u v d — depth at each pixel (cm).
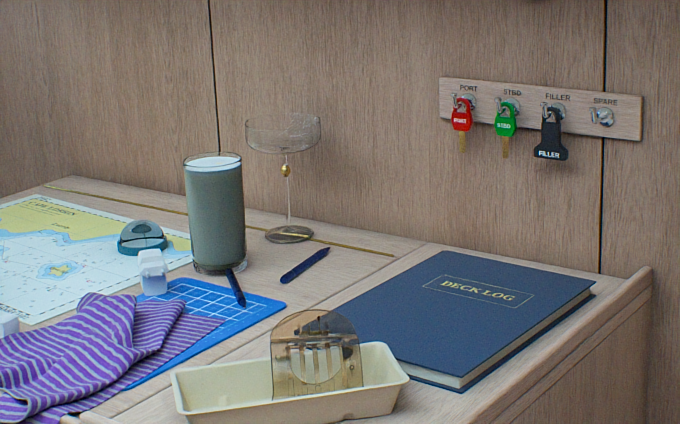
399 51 149.0
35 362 118.1
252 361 111.3
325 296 137.0
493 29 139.7
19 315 135.0
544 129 135.8
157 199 179.4
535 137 140.3
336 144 159.5
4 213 175.3
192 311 133.6
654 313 136.9
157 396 113.5
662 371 138.3
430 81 147.3
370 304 128.8
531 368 110.8
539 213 142.9
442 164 149.7
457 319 123.5
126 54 180.2
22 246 159.6
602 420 128.8
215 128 172.8
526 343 120.8
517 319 122.7
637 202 134.4
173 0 170.9
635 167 133.3
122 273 147.3
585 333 120.7
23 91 198.5
